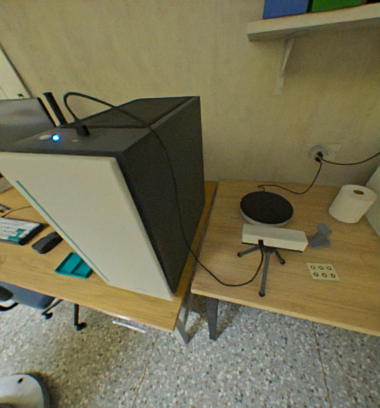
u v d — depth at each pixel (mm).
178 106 380
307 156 729
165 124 296
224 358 919
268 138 726
